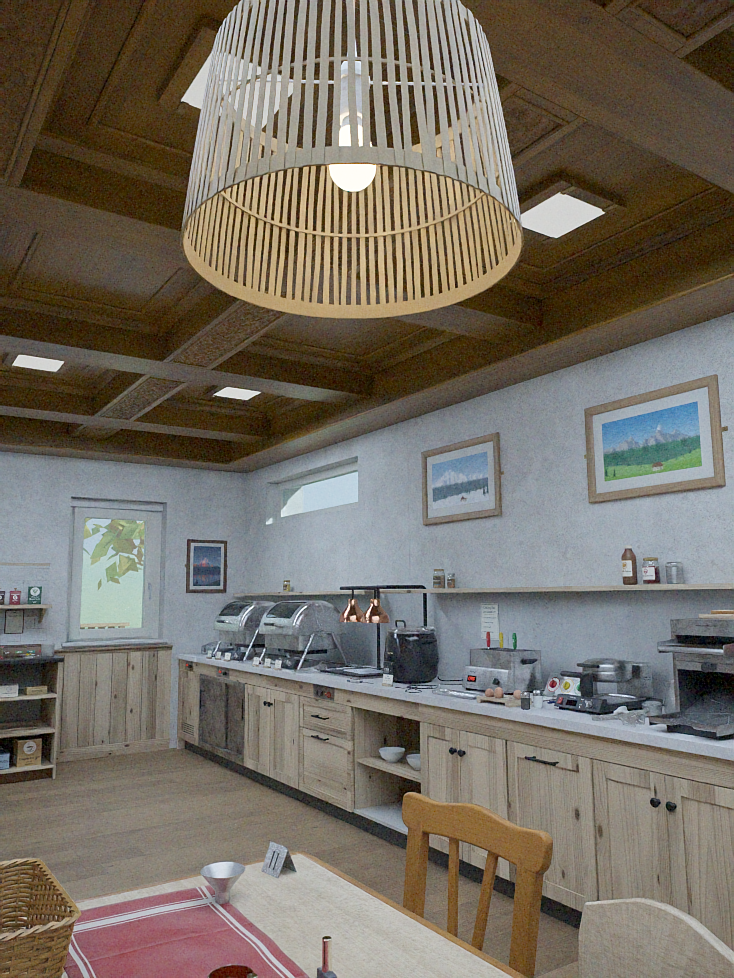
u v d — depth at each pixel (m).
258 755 5.421
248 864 1.692
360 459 5.783
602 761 2.935
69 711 6.340
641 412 3.673
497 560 4.452
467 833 1.630
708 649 2.691
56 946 1.124
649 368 3.664
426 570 5.008
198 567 7.116
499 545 4.447
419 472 5.147
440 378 4.557
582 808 2.998
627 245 3.392
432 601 4.914
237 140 0.794
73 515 6.694
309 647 5.294
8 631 6.153
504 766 3.371
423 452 5.083
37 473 6.439
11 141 2.253
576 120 2.175
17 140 2.239
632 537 3.678
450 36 0.829
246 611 6.042
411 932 1.343
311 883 1.576
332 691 4.625
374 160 0.748
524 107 2.122
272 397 5.929
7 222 2.734
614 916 1.225
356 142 0.750
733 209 3.021
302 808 4.825
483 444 4.611
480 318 3.725
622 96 2.071
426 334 4.529
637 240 3.347
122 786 5.429
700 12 1.781
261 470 7.242
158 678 6.785
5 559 6.222
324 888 1.548
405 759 4.385
